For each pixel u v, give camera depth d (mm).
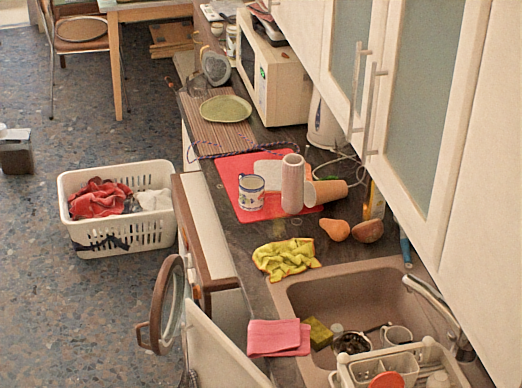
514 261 1371
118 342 3404
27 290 3631
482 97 1403
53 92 5006
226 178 2816
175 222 3796
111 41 4437
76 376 3250
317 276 2438
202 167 2872
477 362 2178
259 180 2686
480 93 1408
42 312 3526
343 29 2081
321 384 2113
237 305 2566
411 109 1735
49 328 3453
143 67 5271
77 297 3607
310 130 2968
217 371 2418
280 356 2191
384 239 2587
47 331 3439
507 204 1370
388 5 1767
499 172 1382
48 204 4126
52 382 3220
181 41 5500
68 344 3385
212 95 3256
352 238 2587
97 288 3656
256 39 3033
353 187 2799
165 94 5005
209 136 3022
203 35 4092
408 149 1782
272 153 2935
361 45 1972
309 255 2494
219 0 4224
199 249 2609
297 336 2229
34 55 5389
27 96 4964
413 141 1749
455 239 1590
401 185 1835
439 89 1587
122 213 3882
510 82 1302
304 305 2485
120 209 3879
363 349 2419
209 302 2527
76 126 4704
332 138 2938
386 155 1916
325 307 2513
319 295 2477
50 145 4546
